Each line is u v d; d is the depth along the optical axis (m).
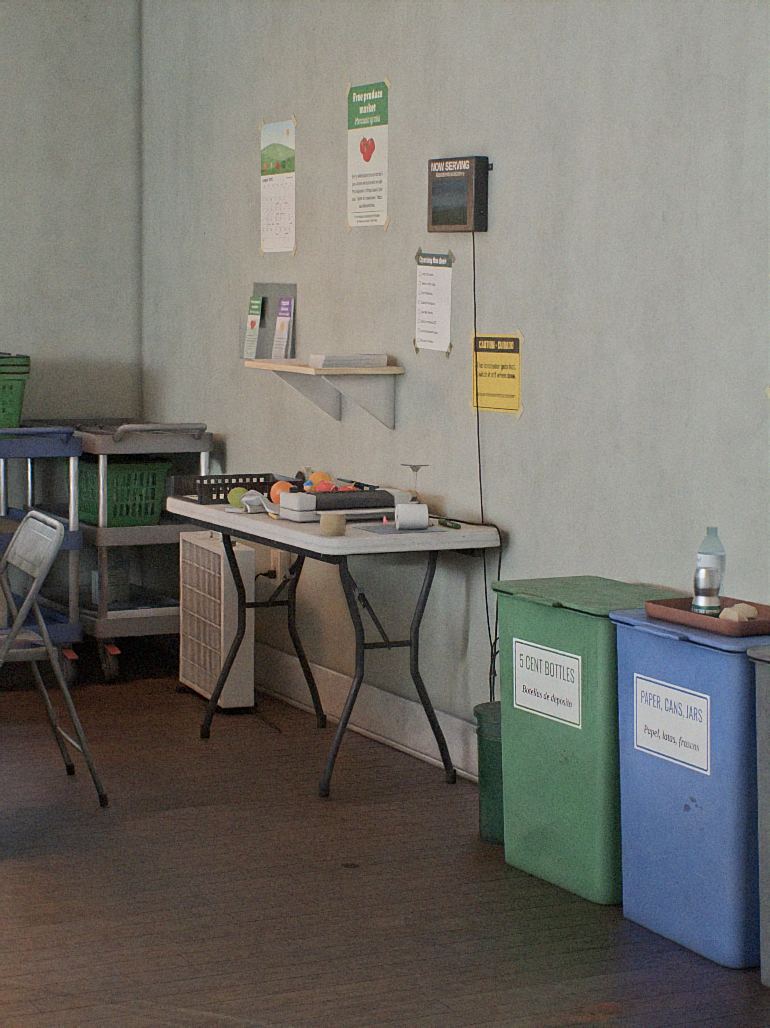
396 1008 4.602
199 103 8.337
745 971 4.870
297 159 7.601
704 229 5.535
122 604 8.388
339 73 7.293
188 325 8.515
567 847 5.457
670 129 5.648
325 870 5.642
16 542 6.527
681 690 4.966
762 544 5.375
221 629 7.526
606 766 5.308
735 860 4.847
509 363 6.398
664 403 5.718
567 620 5.383
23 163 8.676
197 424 8.045
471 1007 4.614
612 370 5.926
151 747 7.048
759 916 4.883
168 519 8.563
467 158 6.470
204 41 8.273
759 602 5.394
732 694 4.800
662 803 5.070
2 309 8.697
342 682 7.405
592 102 5.962
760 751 4.718
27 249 8.717
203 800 6.362
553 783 5.492
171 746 7.065
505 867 5.690
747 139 5.366
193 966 4.862
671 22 5.626
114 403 8.934
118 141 8.833
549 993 4.708
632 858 5.202
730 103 5.421
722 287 5.478
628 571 5.895
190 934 5.093
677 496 5.683
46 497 8.850
